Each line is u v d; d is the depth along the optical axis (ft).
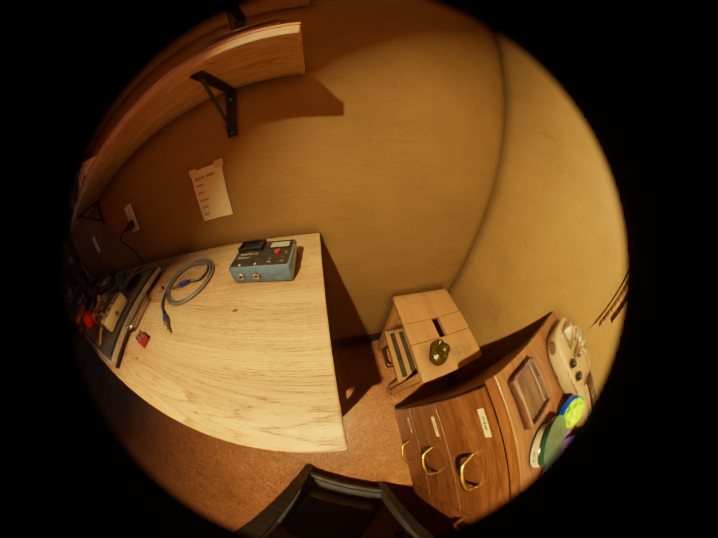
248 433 0.342
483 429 0.388
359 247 1.663
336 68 0.554
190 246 1.257
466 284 2.125
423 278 2.175
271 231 1.385
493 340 1.504
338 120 0.869
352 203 1.344
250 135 0.812
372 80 0.643
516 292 1.204
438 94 0.681
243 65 0.263
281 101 0.690
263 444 0.320
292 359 0.626
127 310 0.484
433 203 1.428
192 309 0.762
